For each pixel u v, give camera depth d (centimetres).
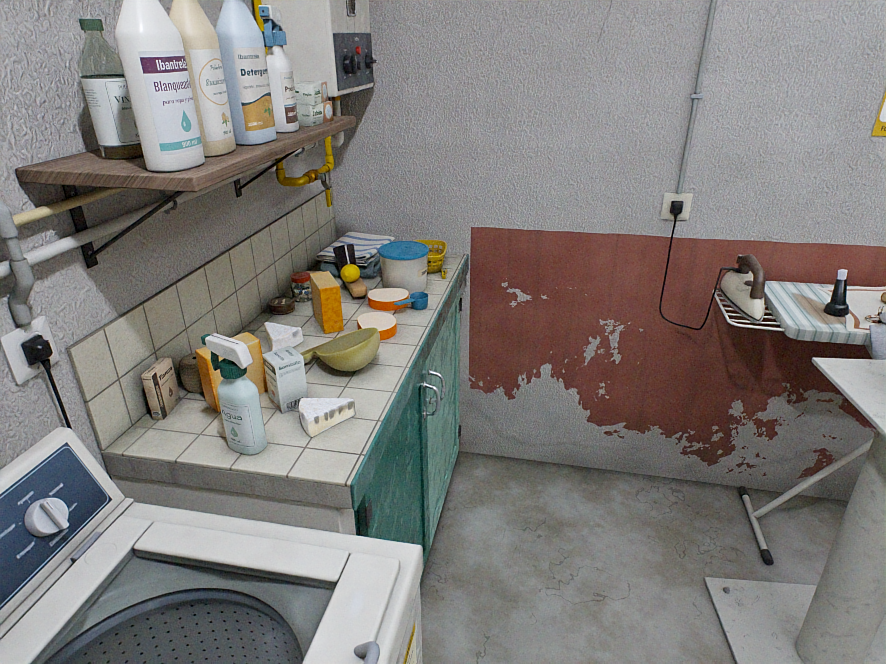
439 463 201.2
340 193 211.0
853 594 148.8
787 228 186.0
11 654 72.6
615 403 225.7
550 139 188.5
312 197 196.1
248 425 107.8
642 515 217.2
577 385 225.6
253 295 162.3
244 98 105.1
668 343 210.6
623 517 216.3
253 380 127.5
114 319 113.1
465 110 189.9
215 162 94.9
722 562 198.2
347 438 115.3
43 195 96.7
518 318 218.3
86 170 89.5
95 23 90.1
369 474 112.2
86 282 106.7
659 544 205.1
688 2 165.6
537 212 199.6
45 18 94.8
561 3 171.8
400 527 152.1
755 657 167.4
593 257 202.4
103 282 110.6
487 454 248.8
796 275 191.6
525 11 174.5
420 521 177.3
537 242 204.1
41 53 94.6
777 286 186.9
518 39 178.0
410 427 153.5
